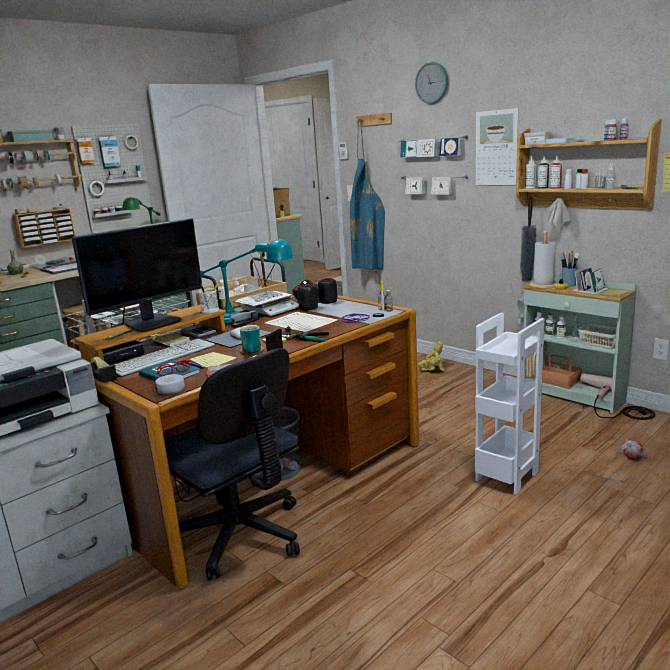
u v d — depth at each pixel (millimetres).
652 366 3312
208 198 4963
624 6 2953
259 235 5365
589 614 1990
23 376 2092
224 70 5039
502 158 3618
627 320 3248
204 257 5039
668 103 2928
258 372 2092
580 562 2228
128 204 4236
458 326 4189
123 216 4632
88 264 2400
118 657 1956
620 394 3372
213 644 1980
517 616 2003
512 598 2081
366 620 2032
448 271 4127
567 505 2566
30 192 4168
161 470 2076
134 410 2079
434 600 2098
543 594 2089
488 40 3493
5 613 2143
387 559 2318
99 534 2309
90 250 2396
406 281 4421
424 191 4071
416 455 3054
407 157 4122
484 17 3474
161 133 4594
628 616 1971
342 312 2938
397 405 2993
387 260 4500
